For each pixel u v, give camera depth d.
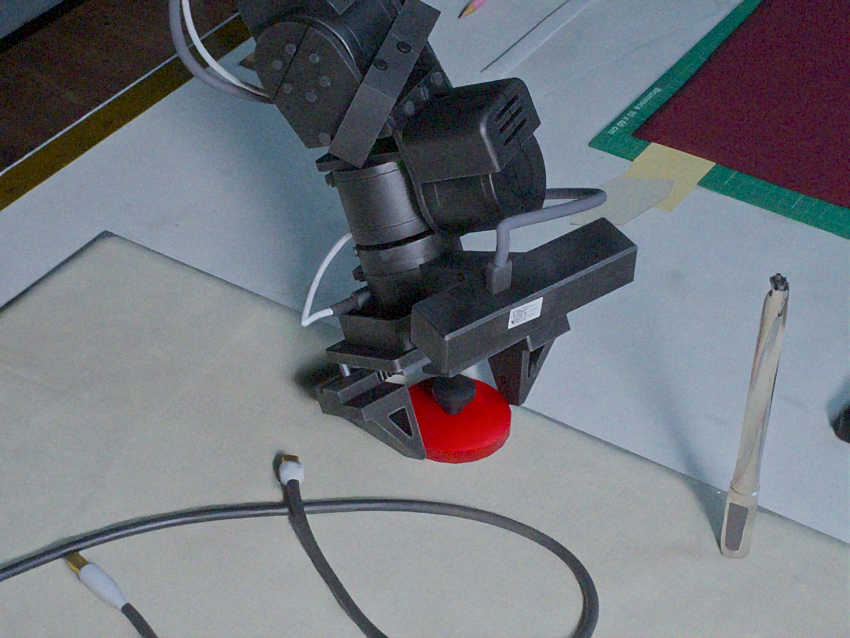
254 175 1.411
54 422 1.201
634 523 1.149
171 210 1.375
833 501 1.171
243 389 1.230
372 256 1.143
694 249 1.359
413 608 1.092
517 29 1.579
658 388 1.245
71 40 3.350
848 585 1.116
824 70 1.536
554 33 1.576
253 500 1.154
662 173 1.425
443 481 1.171
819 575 1.121
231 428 1.201
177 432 1.197
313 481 1.168
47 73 3.268
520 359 1.185
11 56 3.305
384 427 1.151
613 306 1.308
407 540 1.133
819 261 1.353
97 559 1.114
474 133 1.071
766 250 1.361
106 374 1.237
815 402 1.239
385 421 1.151
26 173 1.403
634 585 1.111
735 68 1.535
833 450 1.205
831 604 1.104
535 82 1.518
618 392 1.241
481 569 1.117
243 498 1.155
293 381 1.237
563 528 1.144
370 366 1.142
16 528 1.130
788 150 1.449
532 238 1.363
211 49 1.539
